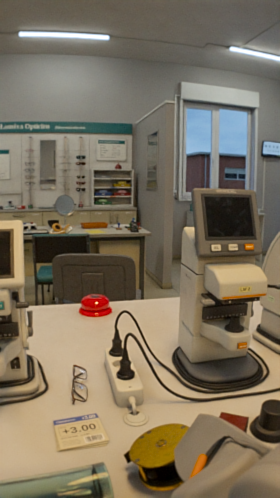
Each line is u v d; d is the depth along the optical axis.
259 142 5.627
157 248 4.167
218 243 0.734
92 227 3.419
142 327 1.053
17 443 0.525
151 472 0.461
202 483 0.177
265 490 0.124
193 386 0.730
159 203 4.026
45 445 0.528
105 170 5.007
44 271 2.745
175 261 5.427
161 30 3.828
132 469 0.485
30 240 2.962
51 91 4.668
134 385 0.666
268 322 0.935
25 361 0.688
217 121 5.482
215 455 0.313
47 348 0.892
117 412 0.634
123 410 0.641
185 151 5.421
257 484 0.128
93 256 1.871
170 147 3.738
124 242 3.268
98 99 4.859
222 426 0.344
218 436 0.338
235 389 0.704
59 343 0.925
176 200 5.432
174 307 1.232
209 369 0.766
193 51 4.500
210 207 0.743
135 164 5.171
